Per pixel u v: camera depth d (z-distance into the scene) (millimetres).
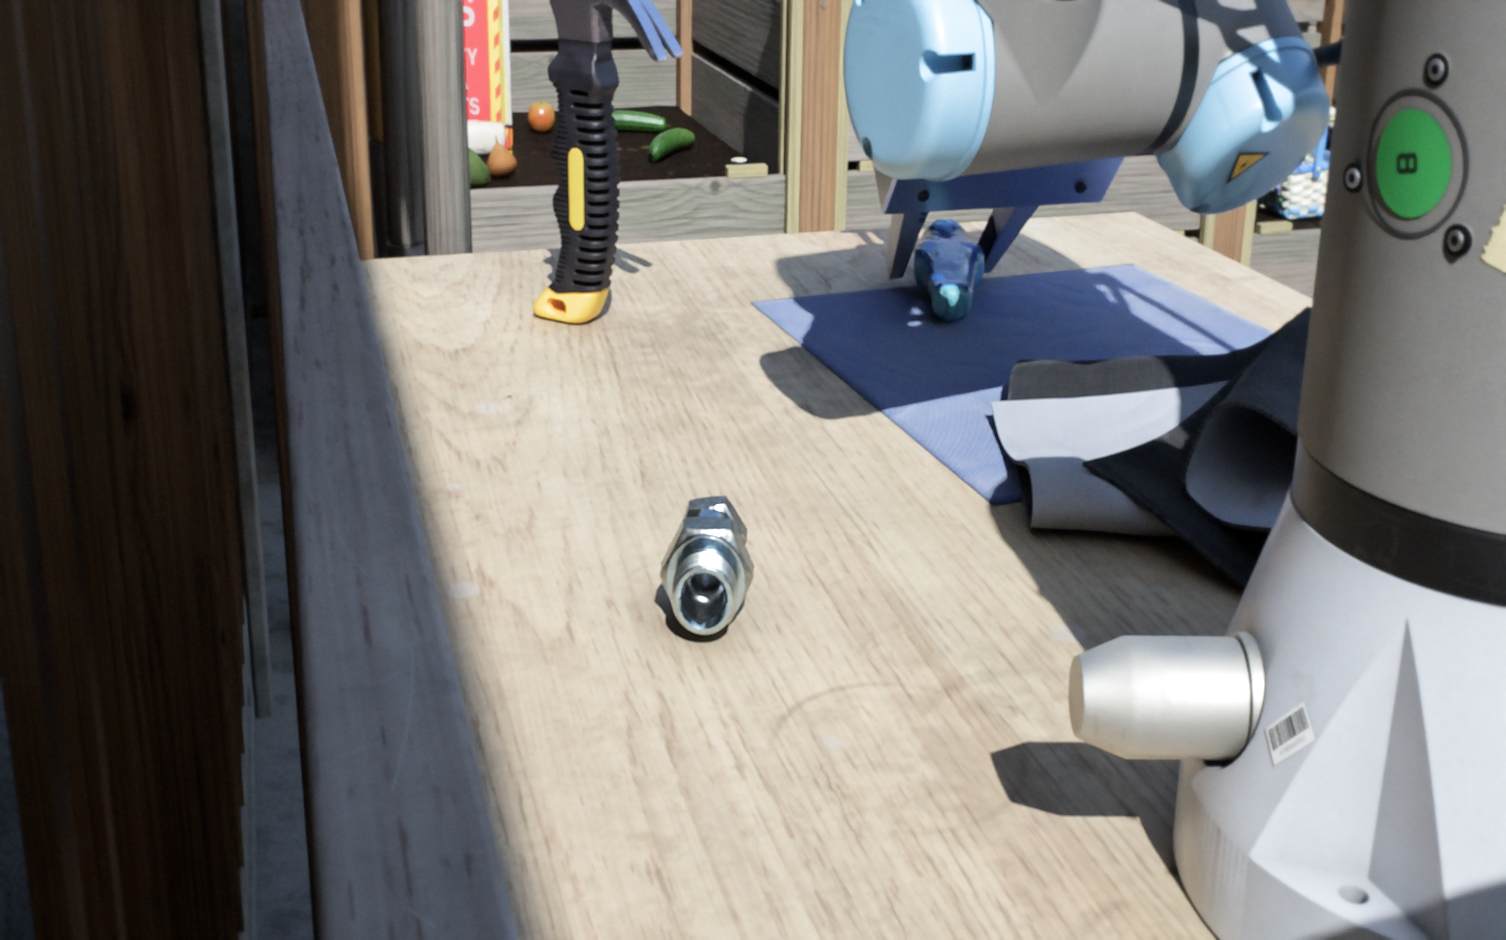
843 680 475
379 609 217
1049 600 526
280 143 492
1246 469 586
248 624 2149
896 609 517
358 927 157
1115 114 544
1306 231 3429
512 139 3459
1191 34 551
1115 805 419
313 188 439
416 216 1446
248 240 3810
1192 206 588
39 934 486
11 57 508
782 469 622
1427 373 321
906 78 515
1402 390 326
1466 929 325
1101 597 528
